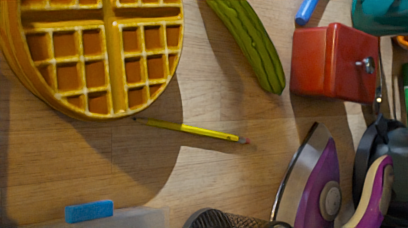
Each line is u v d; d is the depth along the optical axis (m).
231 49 0.639
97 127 0.510
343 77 0.690
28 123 0.460
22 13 0.411
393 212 0.757
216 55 0.622
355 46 0.709
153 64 0.507
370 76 0.740
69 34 0.442
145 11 0.500
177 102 0.582
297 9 0.730
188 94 0.593
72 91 0.444
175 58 0.524
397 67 0.950
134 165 0.543
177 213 0.587
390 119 0.888
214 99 0.622
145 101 0.500
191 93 0.596
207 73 0.612
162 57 0.514
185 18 0.585
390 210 0.759
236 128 0.651
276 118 0.706
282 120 0.715
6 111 0.446
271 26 0.692
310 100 0.760
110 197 0.524
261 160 0.687
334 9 0.796
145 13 0.500
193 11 0.593
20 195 0.457
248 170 0.669
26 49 0.414
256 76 0.674
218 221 0.576
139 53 0.492
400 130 0.861
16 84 0.451
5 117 0.445
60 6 0.433
